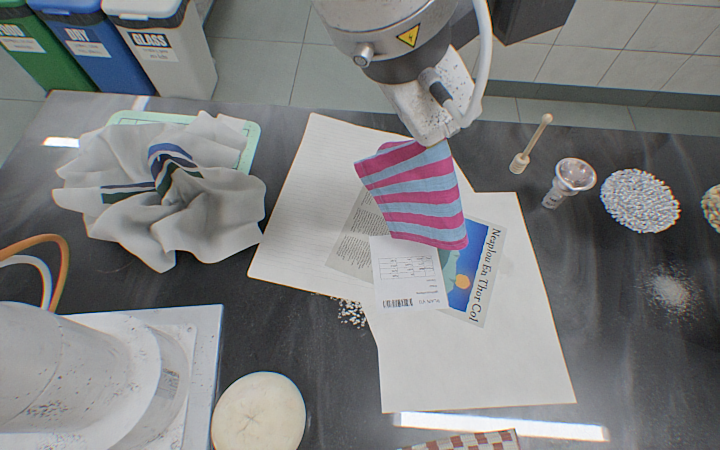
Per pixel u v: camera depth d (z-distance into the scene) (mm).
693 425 405
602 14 1491
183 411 384
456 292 468
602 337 448
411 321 448
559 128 611
